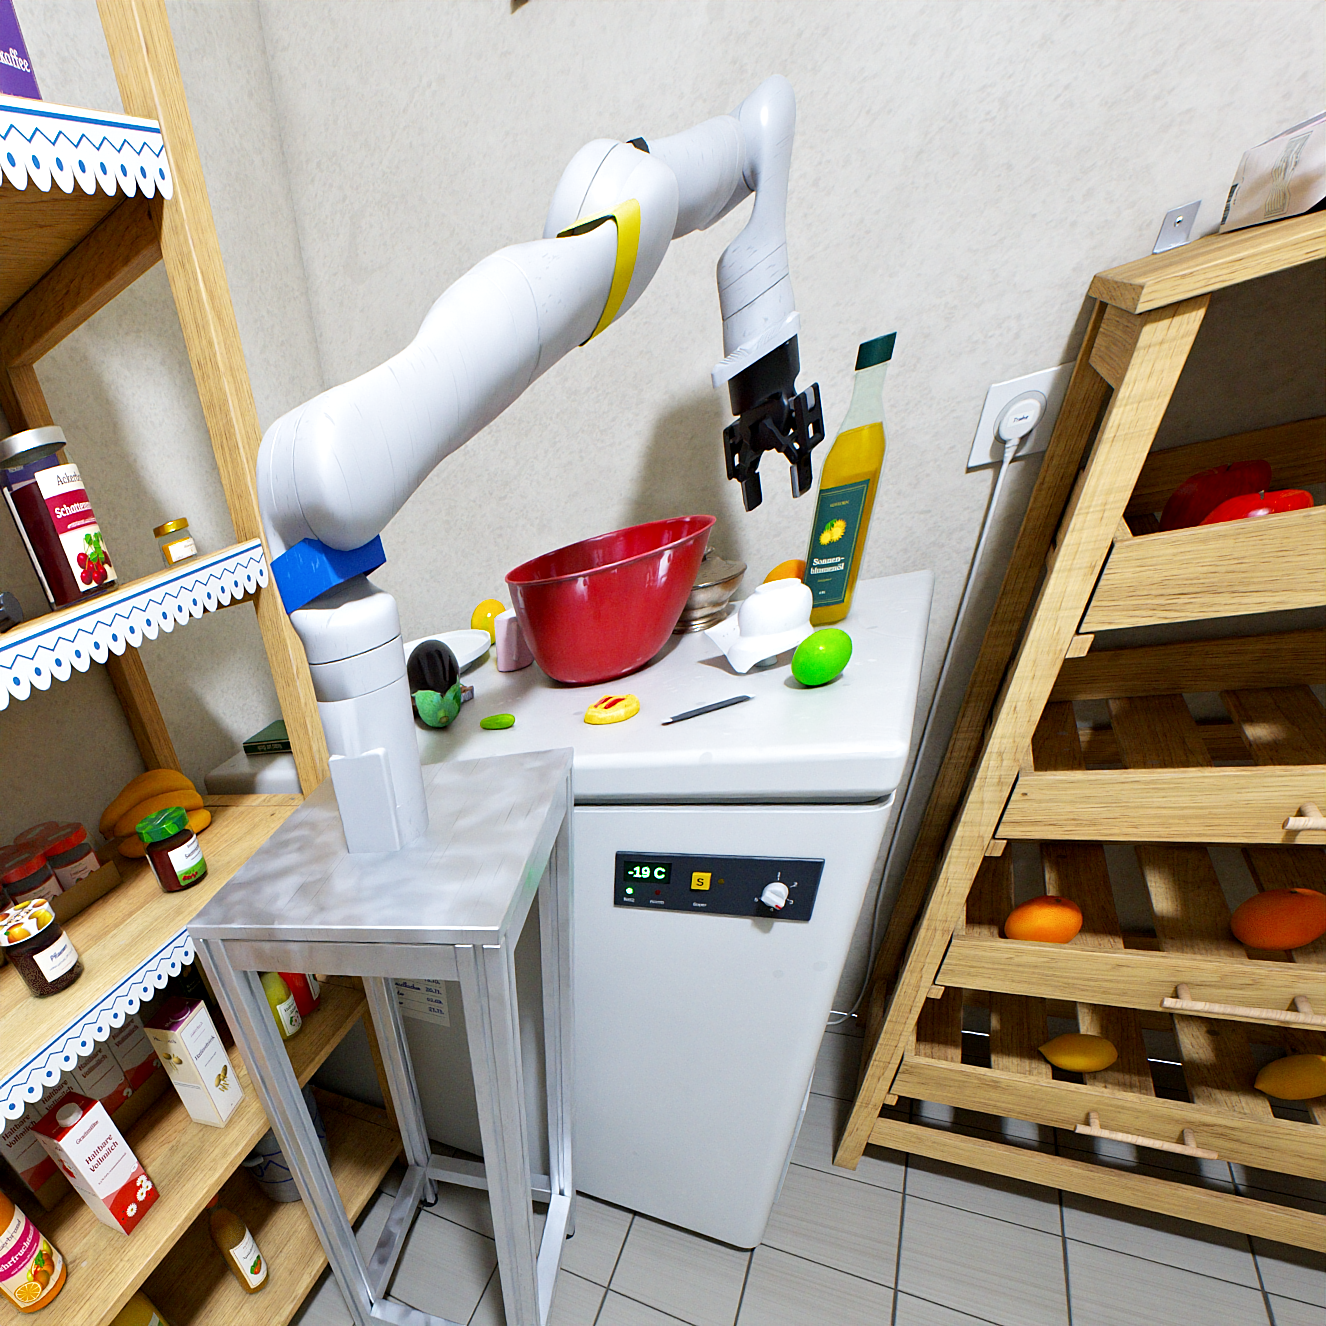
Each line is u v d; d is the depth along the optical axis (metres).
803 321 0.931
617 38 0.878
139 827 0.846
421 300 1.160
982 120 0.767
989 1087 0.992
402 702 0.591
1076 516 0.631
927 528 0.981
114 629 0.652
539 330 0.535
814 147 0.842
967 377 0.881
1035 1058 1.049
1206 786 0.688
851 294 0.894
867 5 0.765
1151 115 0.711
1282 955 1.007
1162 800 0.712
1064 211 0.772
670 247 0.960
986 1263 1.045
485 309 0.504
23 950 0.728
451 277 1.118
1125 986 0.826
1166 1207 0.950
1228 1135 0.858
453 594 1.429
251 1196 1.414
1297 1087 0.882
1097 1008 1.085
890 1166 1.202
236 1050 1.166
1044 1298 0.989
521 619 0.950
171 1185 0.961
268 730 1.214
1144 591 0.636
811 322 0.928
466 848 0.616
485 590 1.387
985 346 0.858
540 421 1.166
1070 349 0.824
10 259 0.674
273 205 1.150
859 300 0.893
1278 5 0.646
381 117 1.051
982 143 0.776
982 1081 0.992
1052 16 0.710
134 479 1.049
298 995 1.154
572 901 0.834
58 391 0.933
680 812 0.753
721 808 0.729
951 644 1.017
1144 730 0.872
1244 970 0.756
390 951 0.567
